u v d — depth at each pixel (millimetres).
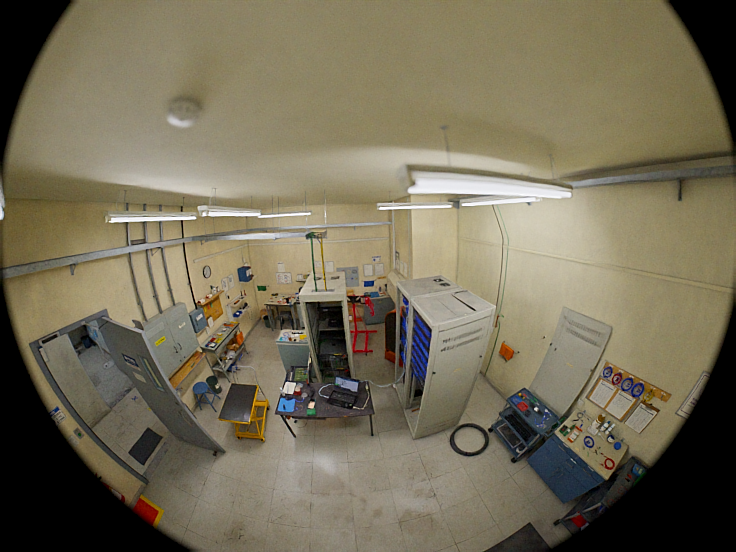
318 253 5028
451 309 1516
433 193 3261
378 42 262
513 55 226
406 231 3814
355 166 1298
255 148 749
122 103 139
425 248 3531
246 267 4202
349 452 1232
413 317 1841
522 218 1966
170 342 1321
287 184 1749
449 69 330
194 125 407
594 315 819
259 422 1473
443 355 1330
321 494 573
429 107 526
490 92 389
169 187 1006
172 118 278
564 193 746
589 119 317
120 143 255
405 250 3927
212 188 1343
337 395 1732
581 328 920
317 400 1631
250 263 4758
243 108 421
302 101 461
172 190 1119
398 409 1994
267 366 2837
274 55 257
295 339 2714
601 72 125
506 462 628
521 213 1979
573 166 879
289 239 4906
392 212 4707
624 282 572
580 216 1111
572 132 452
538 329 1513
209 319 2480
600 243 875
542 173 1255
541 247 1651
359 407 1557
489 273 2646
